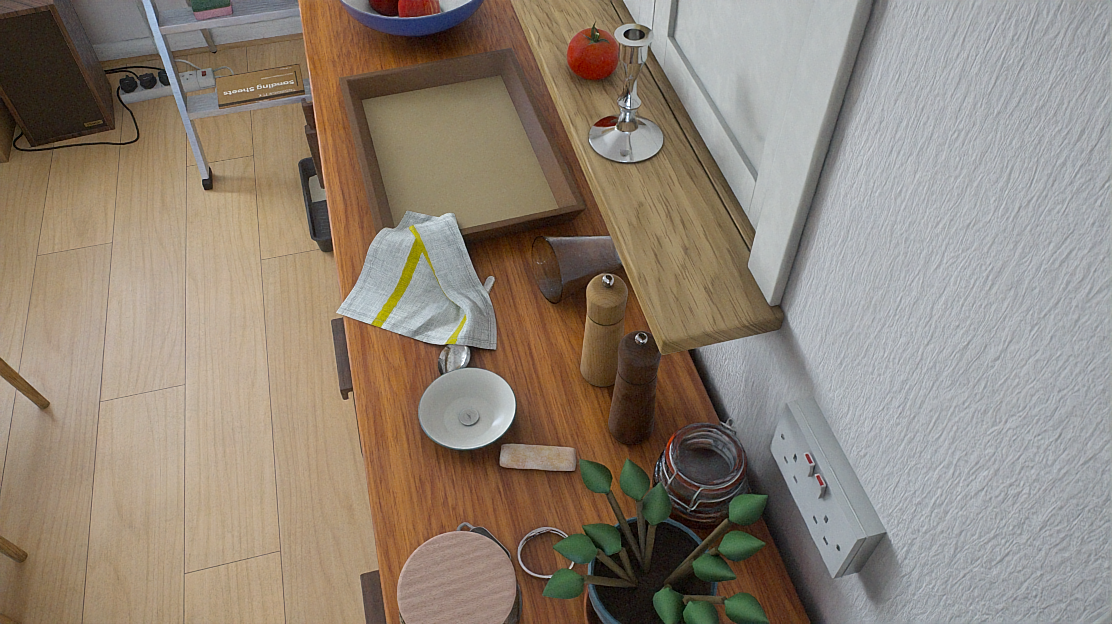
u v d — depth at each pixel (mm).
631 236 931
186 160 2560
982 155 537
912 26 578
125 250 2328
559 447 1033
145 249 2331
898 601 757
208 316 2185
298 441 1956
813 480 812
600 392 1100
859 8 612
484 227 1230
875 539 760
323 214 2362
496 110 1448
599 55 1065
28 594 1732
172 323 2170
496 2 1671
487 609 698
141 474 1903
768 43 828
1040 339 519
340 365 1224
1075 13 446
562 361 1131
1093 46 439
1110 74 433
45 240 2351
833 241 741
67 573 1760
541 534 978
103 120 2617
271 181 2502
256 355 2108
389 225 1257
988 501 602
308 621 1699
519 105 1440
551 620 917
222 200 2452
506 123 1427
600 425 1069
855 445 777
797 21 750
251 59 2879
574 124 1050
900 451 703
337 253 1252
